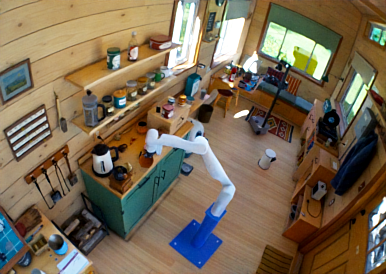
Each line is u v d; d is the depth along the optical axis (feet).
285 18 12.131
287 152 11.884
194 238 6.932
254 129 12.569
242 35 13.496
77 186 5.860
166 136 4.590
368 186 4.574
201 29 7.922
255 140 12.173
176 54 8.008
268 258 7.114
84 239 5.833
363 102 7.032
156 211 8.116
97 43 4.139
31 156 3.885
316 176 7.787
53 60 3.384
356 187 5.415
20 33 2.456
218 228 7.944
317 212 7.212
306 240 7.154
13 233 2.887
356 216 4.994
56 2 2.714
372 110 5.972
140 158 5.674
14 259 2.542
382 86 5.391
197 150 4.537
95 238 6.526
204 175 9.778
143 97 5.601
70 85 4.086
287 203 9.203
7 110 2.926
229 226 8.060
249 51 15.115
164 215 8.045
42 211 4.800
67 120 4.485
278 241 7.720
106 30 4.148
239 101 15.066
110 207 5.950
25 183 3.960
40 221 4.117
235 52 13.657
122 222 6.138
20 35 2.477
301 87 14.341
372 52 6.751
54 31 3.053
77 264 3.674
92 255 6.359
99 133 5.722
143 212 7.405
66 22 3.166
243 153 11.221
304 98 14.636
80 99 4.548
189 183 9.334
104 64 4.370
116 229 6.913
